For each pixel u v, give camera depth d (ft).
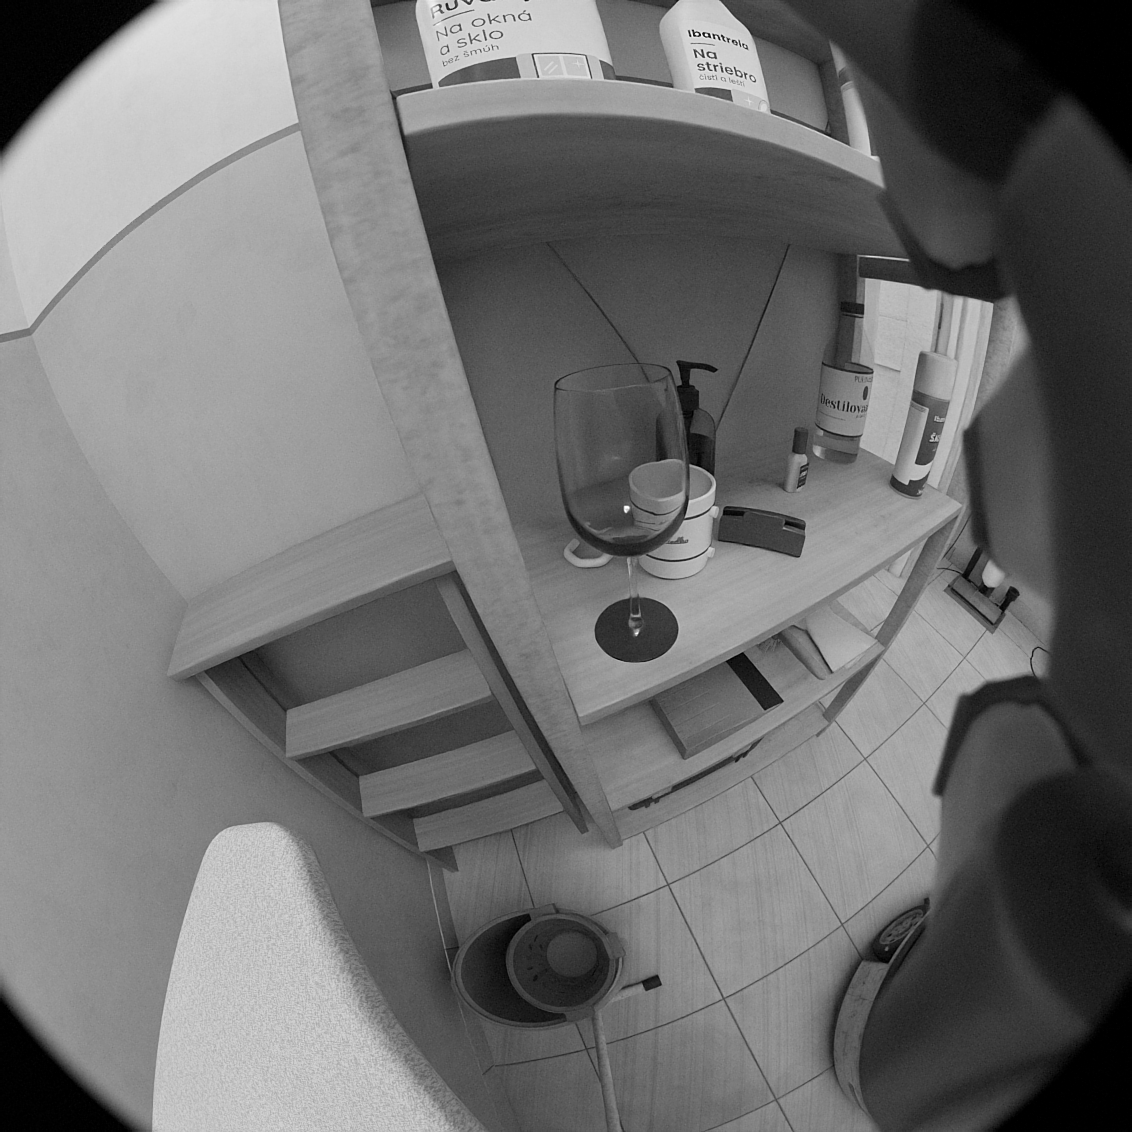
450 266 0.948
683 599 1.126
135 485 0.876
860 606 3.833
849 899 1.737
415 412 0.380
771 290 1.277
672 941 1.926
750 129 0.232
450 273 0.963
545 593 1.263
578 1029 1.476
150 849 0.567
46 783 0.296
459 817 2.364
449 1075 0.905
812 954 1.520
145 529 0.985
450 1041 1.171
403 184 0.222
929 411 1.006
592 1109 0.895
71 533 0.618
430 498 0.449
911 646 3.217
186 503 1.031
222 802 1.018
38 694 0.373
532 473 1.530
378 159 0.195
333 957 0.332
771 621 0.991
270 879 0.420
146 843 0.564
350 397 1.102
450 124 0.191
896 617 1.783
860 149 0.404
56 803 0.302
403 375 0.350
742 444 1.779
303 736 1.486
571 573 1.316
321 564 1.212
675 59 0.275
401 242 0.262
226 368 0.849
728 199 0.548
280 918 0.365
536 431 1.423
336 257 0.249
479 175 0.336
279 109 0.359
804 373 1.609
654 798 2.368
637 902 2.226
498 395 1.287
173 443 0.887
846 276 1.235
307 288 0.821
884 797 2.238
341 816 1.800
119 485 0.834
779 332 1.425
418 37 0.328
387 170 0.207
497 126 0.212
